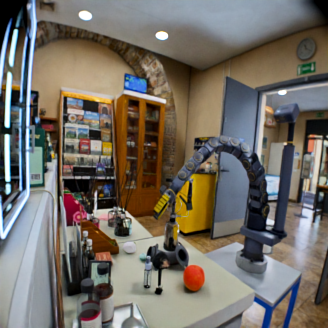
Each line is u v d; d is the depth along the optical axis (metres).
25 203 0.593
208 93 4.535
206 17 2.741
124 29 3.205
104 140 3.902
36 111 2.545
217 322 0.622
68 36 3.462
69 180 3.820
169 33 3.261
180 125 5.209
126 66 4.220
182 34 3.259
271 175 7.446
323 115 6.234
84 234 0.735
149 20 2.931
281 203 0.877
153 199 4.206
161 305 0.620
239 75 3.727
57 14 2.711
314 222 4.699
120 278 0.736
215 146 0.879
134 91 3.938
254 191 0.922
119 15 2.824
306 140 6.929
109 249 0.893
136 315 0.563
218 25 2.896
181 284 0.736
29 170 0.796
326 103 5.475
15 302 0.209
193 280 0.676
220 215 3.277
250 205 0.968
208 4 2.458
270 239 0.852
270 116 7.329
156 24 3.027
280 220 0.885
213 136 4.421
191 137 5.142
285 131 7.536
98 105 3.911
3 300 0.206
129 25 3.085
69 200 1.148
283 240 3.444
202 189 3.338
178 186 0.788
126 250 0.913
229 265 0.985
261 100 3.432
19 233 0.387
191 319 0.572
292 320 1.585
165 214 4.411
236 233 3.590
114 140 3.915
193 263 0.893
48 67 3.421
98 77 3.950
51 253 0.846
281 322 1.568
